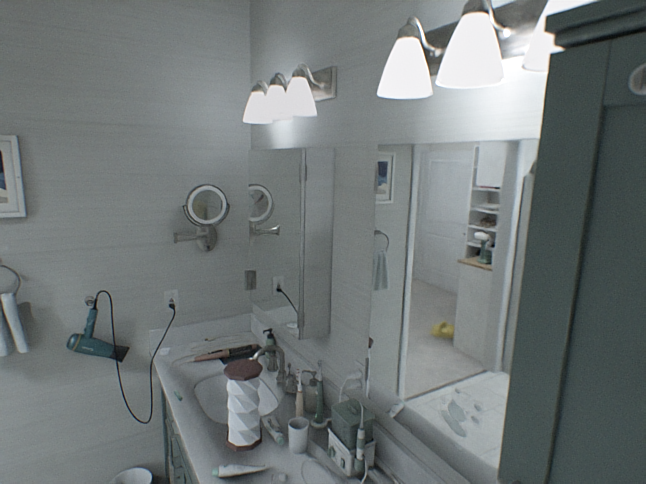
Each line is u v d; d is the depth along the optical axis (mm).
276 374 1860
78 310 1882
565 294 413
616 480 393
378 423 1363
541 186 426
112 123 1818
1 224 1680
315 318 1547
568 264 408
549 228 422
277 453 1357
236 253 2227
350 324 1468
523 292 453
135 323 2022
